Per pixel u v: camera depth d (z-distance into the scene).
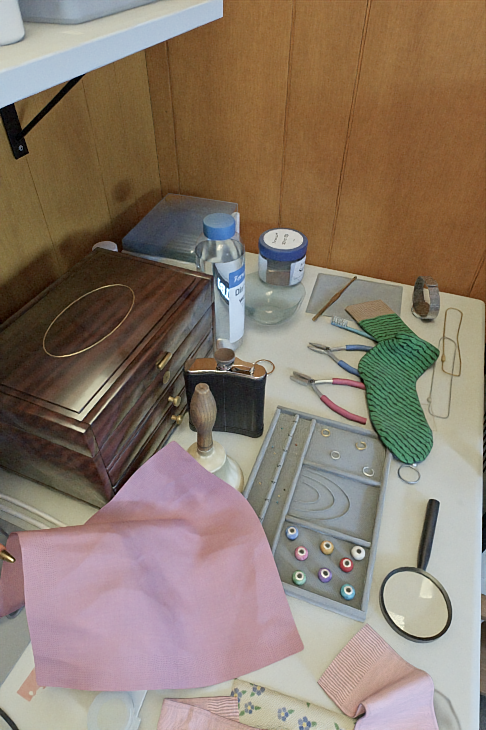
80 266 0.580
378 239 0.808
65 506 0.519
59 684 0.365
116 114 0.715
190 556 0.464
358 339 0.721
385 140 0.702
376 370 0.649
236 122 0.763
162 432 0.555
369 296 0.797
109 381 0.440
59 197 0.645
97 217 0.736
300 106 0.713
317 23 0.636
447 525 0.505
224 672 0.405
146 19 0.382
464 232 0.749
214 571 0.457
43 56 0.290
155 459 0.486
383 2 0.597
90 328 0.491
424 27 0.598
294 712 0.386
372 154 0.721
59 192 0.643
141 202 0.845
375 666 0.408
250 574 0.454
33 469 0.504
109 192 0.749
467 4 0.569
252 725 0.380
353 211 0.792
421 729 0.377
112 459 0.458
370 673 0.404
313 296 0.796
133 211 0.828
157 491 0.503
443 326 0.744
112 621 0.365
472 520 0.509
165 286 0.545
